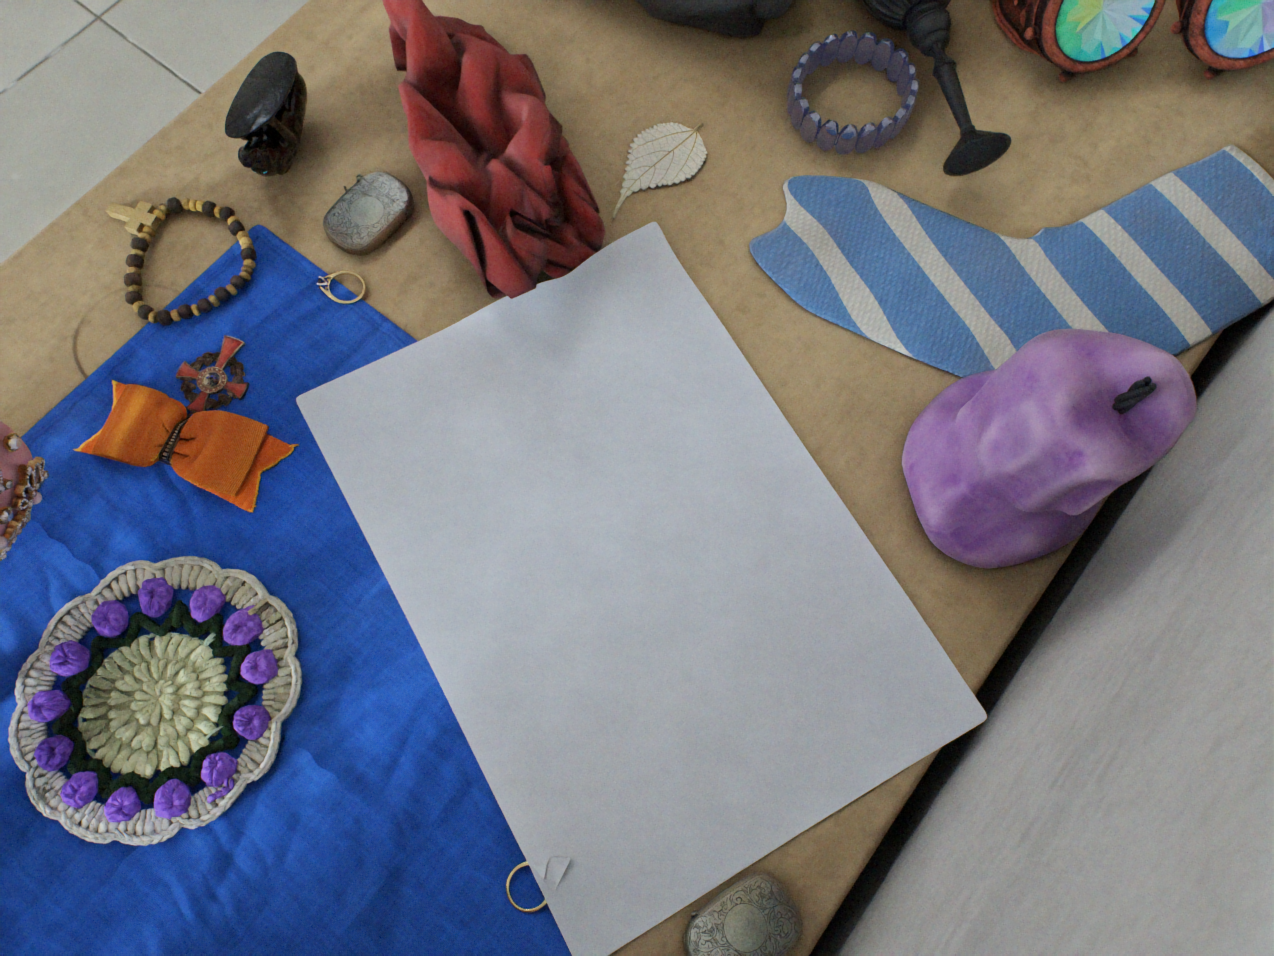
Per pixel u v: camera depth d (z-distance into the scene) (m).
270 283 0.514
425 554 0.467
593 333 0.509
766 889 0.416
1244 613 0.305
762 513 0.479
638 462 0.486
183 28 1.631
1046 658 0.450
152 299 0.511
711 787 0.436
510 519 0.475
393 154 0.543
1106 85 0.566
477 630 0.457
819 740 0.444
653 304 0.515
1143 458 0.382
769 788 0.437
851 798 0.437
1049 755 0.367
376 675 0.450
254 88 0.505
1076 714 0.370
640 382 0.501
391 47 0.566
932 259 0.523
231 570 0.459
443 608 0.460
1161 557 0.406
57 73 1.595
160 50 1.616
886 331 0.510
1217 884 0.227
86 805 0.426
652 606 0.462
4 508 0.399
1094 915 0.264
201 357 0.497
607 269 0.509
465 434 0.488
